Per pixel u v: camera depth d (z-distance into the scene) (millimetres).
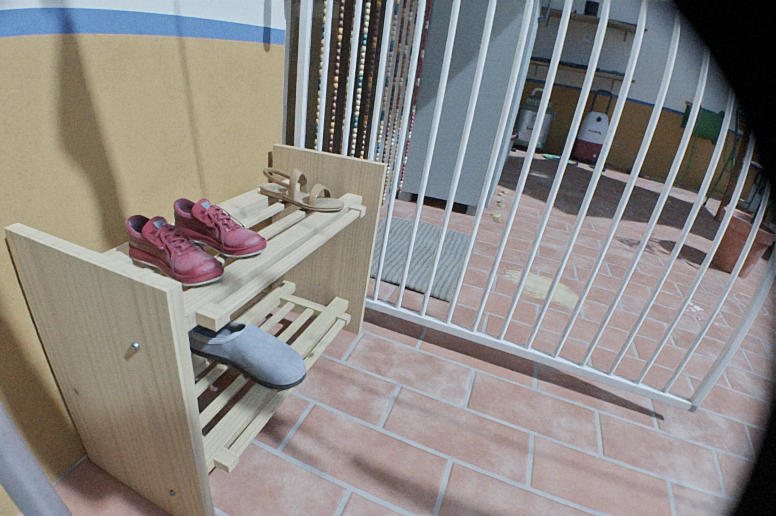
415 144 1826
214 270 464
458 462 703
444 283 1251
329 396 818
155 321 359
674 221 2230
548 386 891
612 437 767
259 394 687
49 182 467
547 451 732
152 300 346
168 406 421
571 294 1283
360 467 681
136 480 579
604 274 1445
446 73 709
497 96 1586
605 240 715
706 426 796
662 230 2031
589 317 1167
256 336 718
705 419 815
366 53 1655
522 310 1170
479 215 802
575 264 1498
